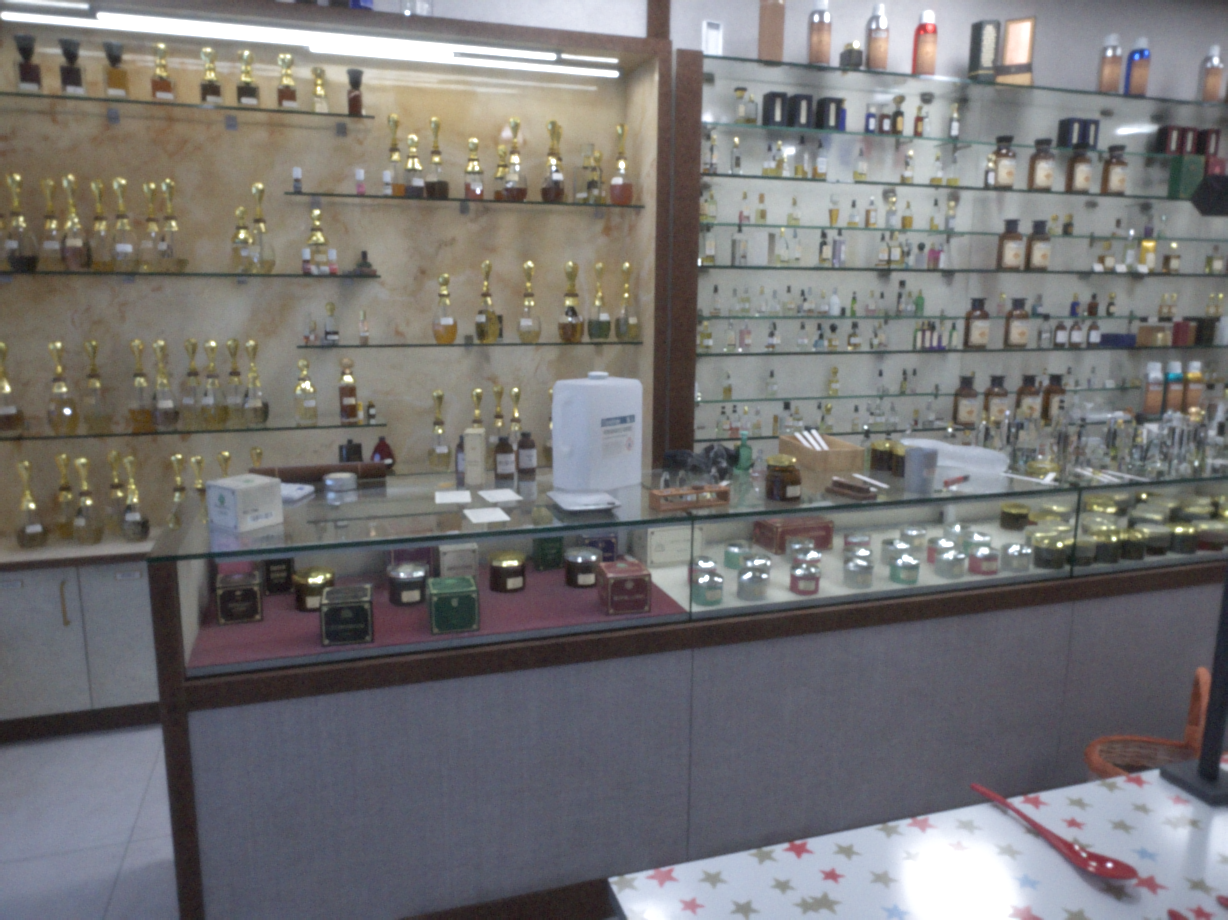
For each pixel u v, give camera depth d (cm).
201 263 275.4
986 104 352.0
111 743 261.4
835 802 203.9
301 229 282.5
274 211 279.2
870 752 204.5
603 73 291.3
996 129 355.4
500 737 175.2
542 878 183.7
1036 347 380.6
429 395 304.2
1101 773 196.5
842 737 201.2
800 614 191.2
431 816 173.6
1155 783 91.2
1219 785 88.7
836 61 329.8
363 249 289.3
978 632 208.0
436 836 174.7
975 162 355.2
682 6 308.5
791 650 192.8
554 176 284.9
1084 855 78.8
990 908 72.5
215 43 266.2
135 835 217.5
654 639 181.3
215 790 159.8
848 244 344.2
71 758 252.9
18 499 271.4
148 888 198.3
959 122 349.7
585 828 184.8
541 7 294.2
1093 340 362.3
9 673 254.3
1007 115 355.9
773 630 189.8
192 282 275.6
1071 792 89.5
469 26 257.5
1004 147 332.5
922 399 367.4
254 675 158.7
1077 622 217.1
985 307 368.9
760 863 78.0
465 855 177.4
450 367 304.7
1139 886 75.3
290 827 165.3
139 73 261.5
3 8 233.8
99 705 263.3
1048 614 213.8
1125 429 404.2
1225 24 381.8
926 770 210.6
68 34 254.5
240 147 273.1
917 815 211.6
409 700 168.1
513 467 211.3
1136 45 346.0
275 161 276.8
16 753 255.4
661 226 285.9
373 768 168.2
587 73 290.3
